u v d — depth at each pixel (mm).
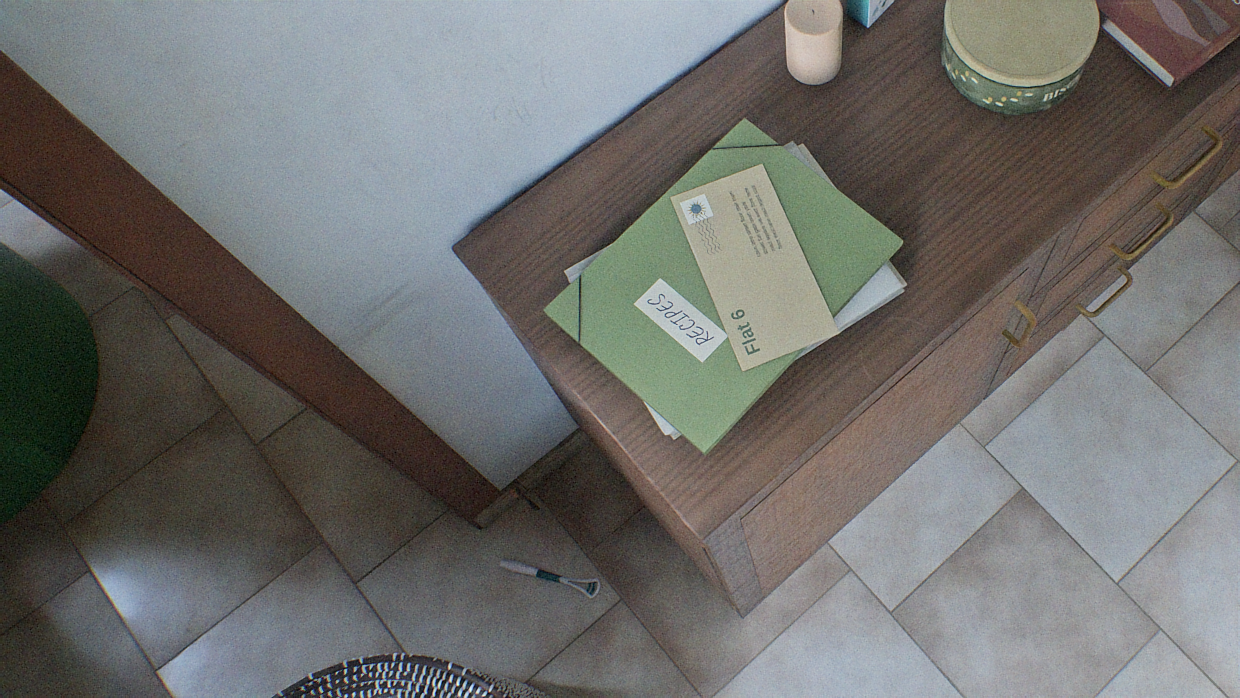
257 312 1127
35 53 771
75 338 2035
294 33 916
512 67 1142
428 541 1991
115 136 866
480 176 1239
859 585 1970
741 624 1943
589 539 1995
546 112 1239
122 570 1967
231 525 1999
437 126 1126
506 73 1142
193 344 2130
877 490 1807
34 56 772
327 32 939
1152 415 2094
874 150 1320
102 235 917
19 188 831
